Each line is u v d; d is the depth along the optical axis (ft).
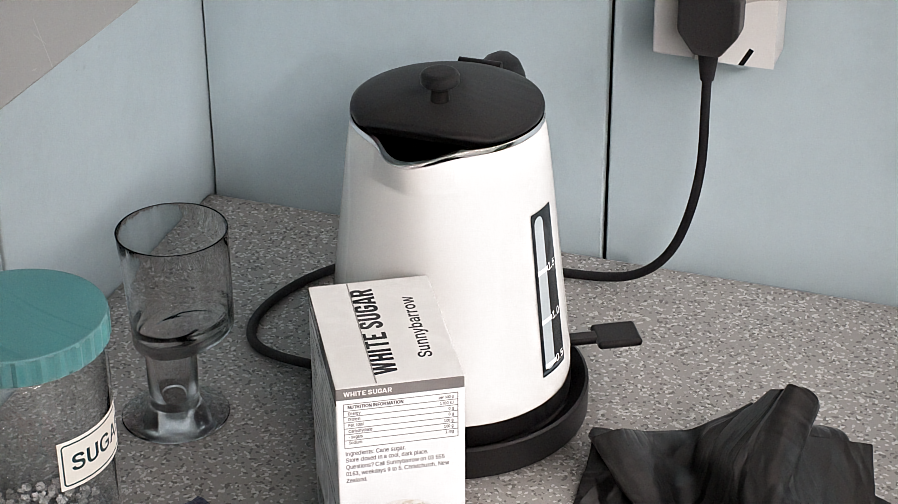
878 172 4.560
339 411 3.491
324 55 4.914
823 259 4.712
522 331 4.014
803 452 3.926
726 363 4.446
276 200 5.168
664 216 4.803
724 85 4.589
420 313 3.688
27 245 4.342
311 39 4.905
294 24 4.902
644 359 4.463
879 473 4.080
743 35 4.390
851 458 3.960
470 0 4.708
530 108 3.922
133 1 2.482
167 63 4.848
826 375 4.400
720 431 3.974
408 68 4.079
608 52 4.656
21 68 2.251
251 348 4.516
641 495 3.888
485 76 4.029
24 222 4.314
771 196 4.681
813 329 4.569
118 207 4.723
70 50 2.351
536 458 4.108
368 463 3.556
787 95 4.548
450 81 3.875
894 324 4.585
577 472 4.091
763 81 4.551
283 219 5.048
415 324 3.655
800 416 3.796
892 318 4.608
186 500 4.018
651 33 4.590
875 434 4.201
